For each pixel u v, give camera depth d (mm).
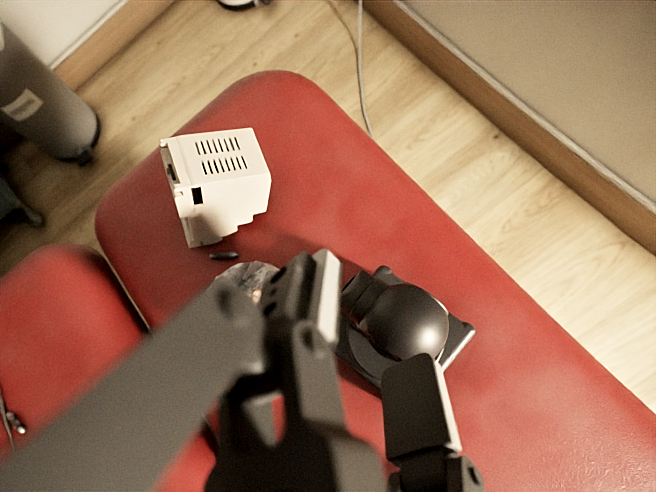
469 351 302
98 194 1239
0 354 409
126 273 402
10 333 412
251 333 54
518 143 952
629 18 617
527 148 938
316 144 367
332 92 1106
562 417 281
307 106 380
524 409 286
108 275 443
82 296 408
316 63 1135
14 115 1067
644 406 288
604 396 282
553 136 856
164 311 376
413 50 1055
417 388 117
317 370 63
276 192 367
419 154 1013
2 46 955
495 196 949
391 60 1080
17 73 1000
